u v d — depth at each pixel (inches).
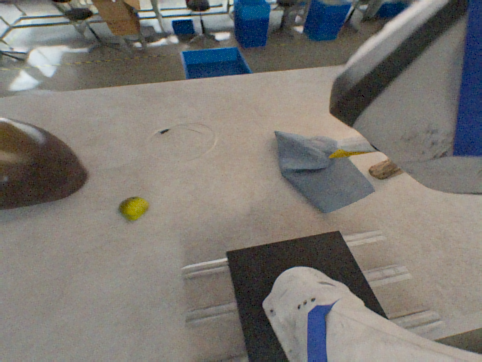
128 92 28.22
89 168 20.47
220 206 18.03
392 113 4.11
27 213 17.59
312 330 7.00
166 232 16.64
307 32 110.43
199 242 16.18
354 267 13.92
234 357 11.85
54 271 14.92
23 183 12.65
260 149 22.03
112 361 12.07
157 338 12.69
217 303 13.52
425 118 3.79
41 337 12.71
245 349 12.31
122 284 14.43
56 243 16.10
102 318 13.28
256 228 16.86
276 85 29.33
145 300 13.87
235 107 26.31
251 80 30.09
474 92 3.01
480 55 2.69
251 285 13.27
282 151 19.60
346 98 4.50
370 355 5.06
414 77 3.42
